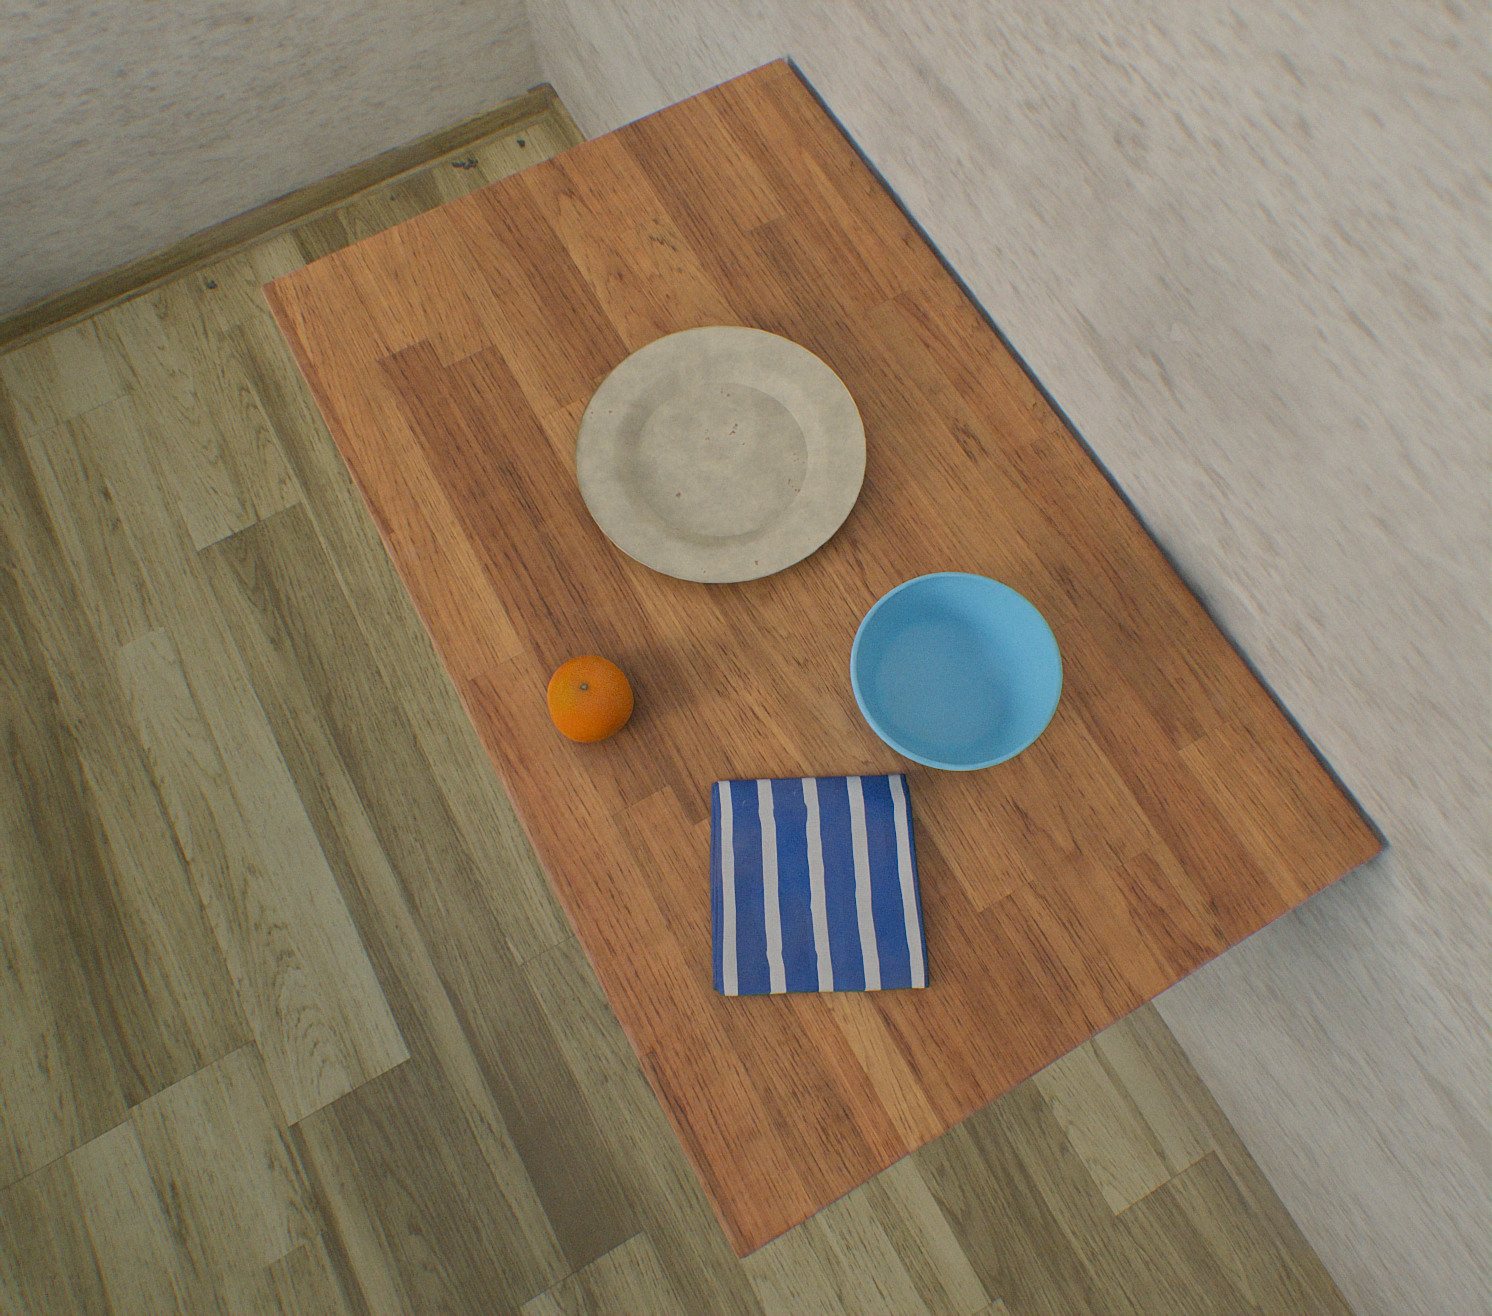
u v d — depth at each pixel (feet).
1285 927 2.869
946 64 2.320
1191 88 1.723
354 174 5.723
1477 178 1.368
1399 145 1.443
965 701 2.316
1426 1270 3.138
